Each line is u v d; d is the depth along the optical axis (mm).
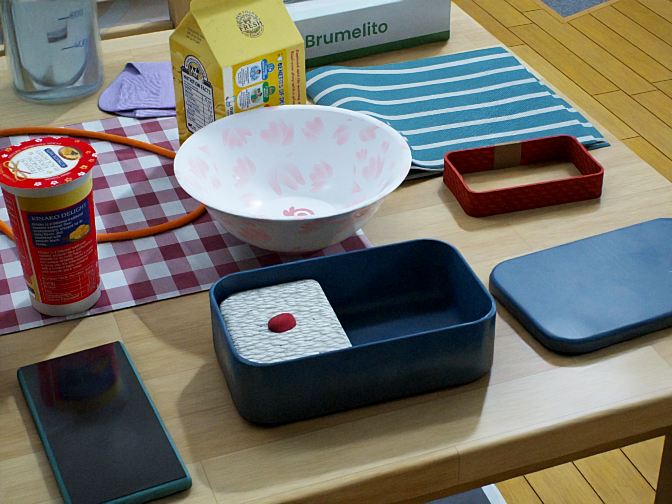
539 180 1015
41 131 1096
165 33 1285
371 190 942
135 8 2976
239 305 809
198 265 918
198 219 972
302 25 1179
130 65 1197
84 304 868
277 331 784
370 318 855
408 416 773
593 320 832
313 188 977
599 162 1039
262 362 759
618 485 1707
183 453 749
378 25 1214
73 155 834
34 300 867
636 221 960
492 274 881
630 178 1015
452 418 771
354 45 1214
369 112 1095
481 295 805
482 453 751
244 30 981
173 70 1027
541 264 889
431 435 758
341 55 1213
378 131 957
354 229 897
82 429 754
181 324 859
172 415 779
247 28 983
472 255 924
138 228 963
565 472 1730
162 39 1272
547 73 2816
